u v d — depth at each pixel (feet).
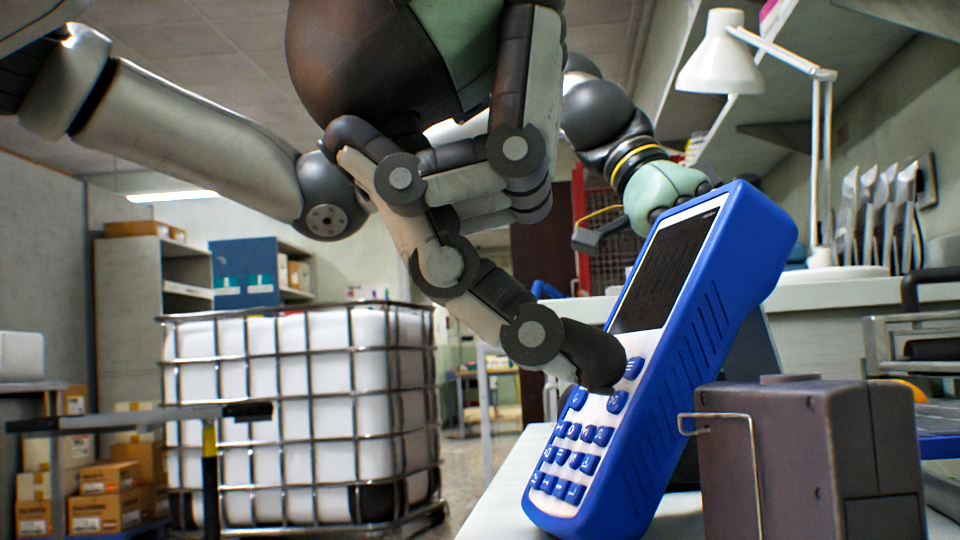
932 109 5.382
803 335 4.173
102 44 3.162
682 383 1.203
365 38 0.992
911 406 0.792
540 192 1.049
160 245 21.072
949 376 3.635
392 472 16.291
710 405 1.022
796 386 0.851
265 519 16.404
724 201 1.274
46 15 1.210
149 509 17.627
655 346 1.234
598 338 1.011
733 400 0.962
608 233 3.046
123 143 3.230
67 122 3.116
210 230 31.406
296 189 3.453
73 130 3.203
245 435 16.446
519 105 0.970
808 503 0.817
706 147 8.167
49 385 13.727
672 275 1.317
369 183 0.986
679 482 1.708
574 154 31.041
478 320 1.020
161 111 3.237
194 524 16.611
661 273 1.365
